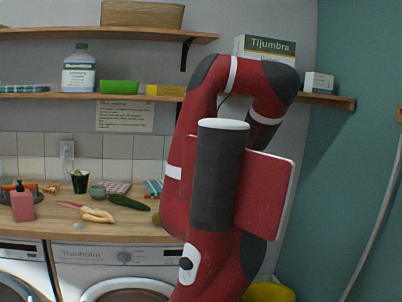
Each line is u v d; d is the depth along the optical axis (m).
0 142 1.513
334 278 1.389
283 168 0.473
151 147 1.665
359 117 1.340
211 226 0.543
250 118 0.829
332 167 1.543
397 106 1.072
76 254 1.111
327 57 1.575
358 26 1.282
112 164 1.653
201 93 0.691
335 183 1.508
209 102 0.699
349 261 1.306
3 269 1.082
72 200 1.366
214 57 0.693
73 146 1.561
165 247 1.164
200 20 1.534
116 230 1.119
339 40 1.450
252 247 0.592
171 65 1.576
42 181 1.580
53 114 1.538
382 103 1.182
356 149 1.359
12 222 1.064
